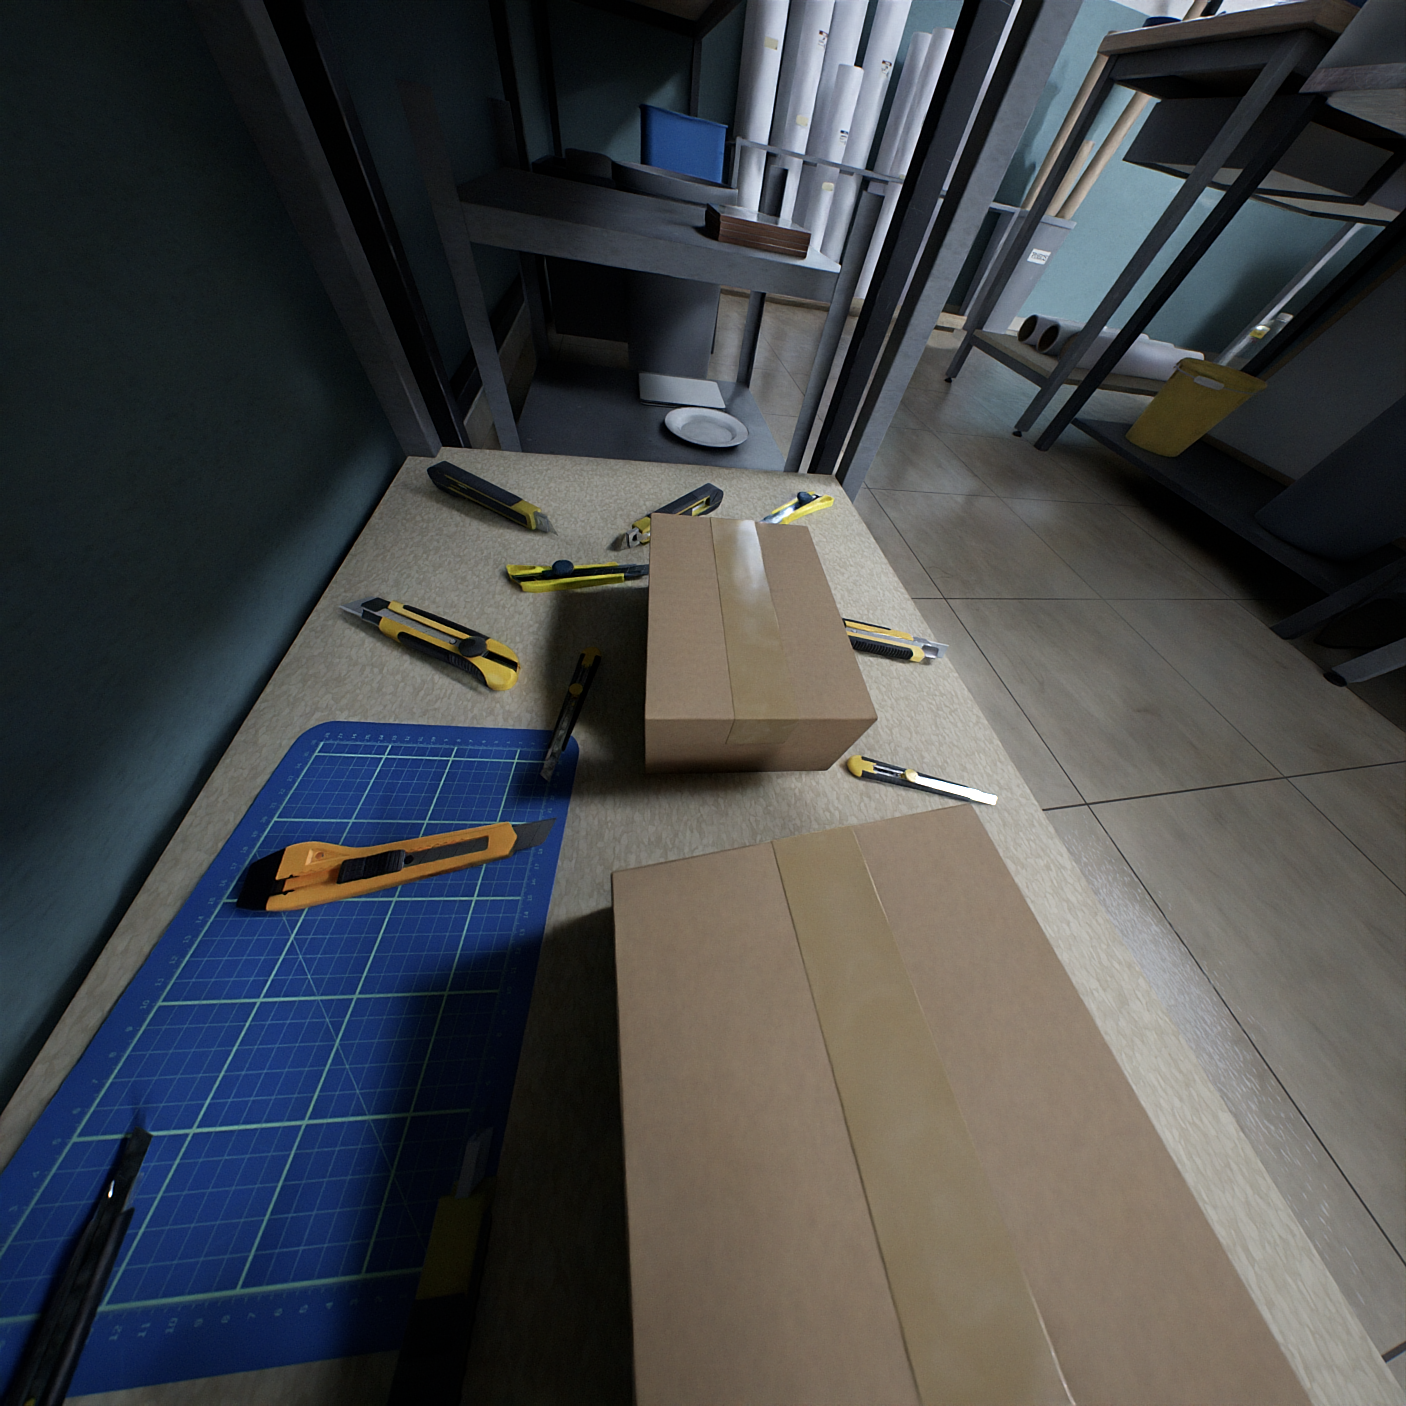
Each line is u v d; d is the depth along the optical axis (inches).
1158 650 33.25
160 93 11.95
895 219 21.17
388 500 19.52
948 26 75.92
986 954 7.22
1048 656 30.69
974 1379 4.57
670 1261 4.75
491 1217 7.38
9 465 8.76
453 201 19.14
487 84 42.98
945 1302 4.86
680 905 6.98
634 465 25.01
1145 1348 4.88
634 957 6.44
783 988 6.49
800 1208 5.14
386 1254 7.07
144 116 11.52
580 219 21.12
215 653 12.91
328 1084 8.13
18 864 8.68
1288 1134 15.51
